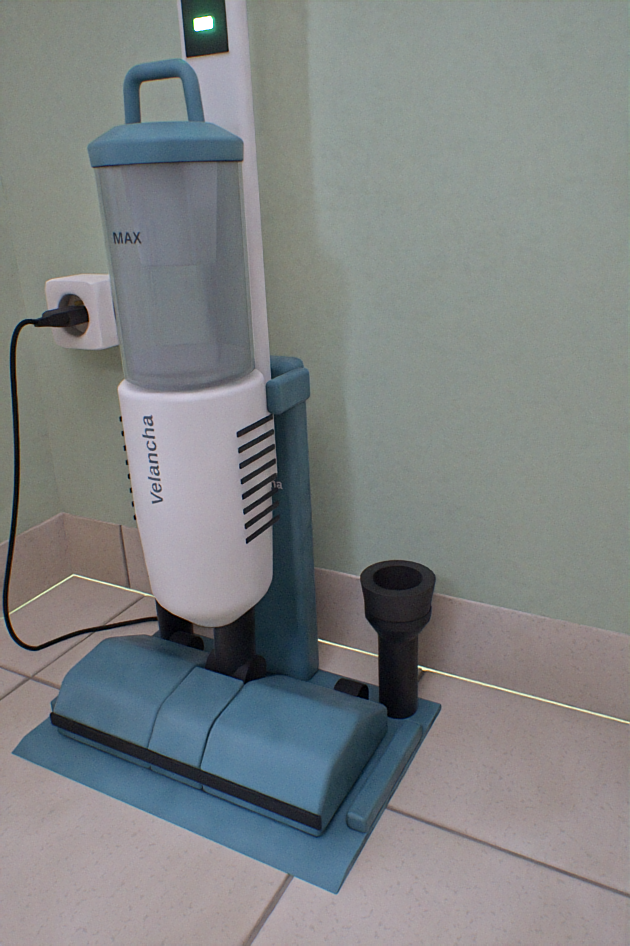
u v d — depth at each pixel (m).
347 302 0.609
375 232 0.578
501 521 0.611
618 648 0.597
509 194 0.523
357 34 0.535
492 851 0.505
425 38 0.515
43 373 0.807
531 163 0.510
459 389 0.589
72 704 0.608
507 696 0.655
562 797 0.546
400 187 0.557
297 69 0.564
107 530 0.840
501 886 0.480
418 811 0.540
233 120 0.493
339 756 0.519
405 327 0.593
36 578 0.846
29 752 0.611
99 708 0.596
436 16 0.507
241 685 0.588
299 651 0.659
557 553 0.597
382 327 0.602
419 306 0.582
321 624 0.737
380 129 0.550
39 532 0.841
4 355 0.771
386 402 0.624
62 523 0.870
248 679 0.603
